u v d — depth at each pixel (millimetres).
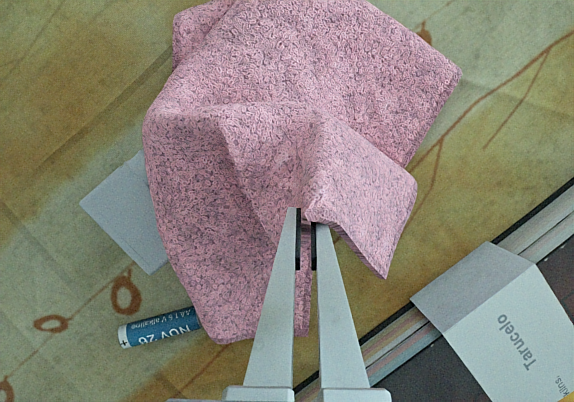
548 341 241
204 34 233
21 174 252
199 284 239
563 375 245
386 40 246
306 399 272
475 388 241
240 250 248
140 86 251
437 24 259
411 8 256
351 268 277
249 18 224
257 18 225
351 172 200
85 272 264
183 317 259
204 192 224
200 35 232
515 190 279
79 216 259
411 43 249
